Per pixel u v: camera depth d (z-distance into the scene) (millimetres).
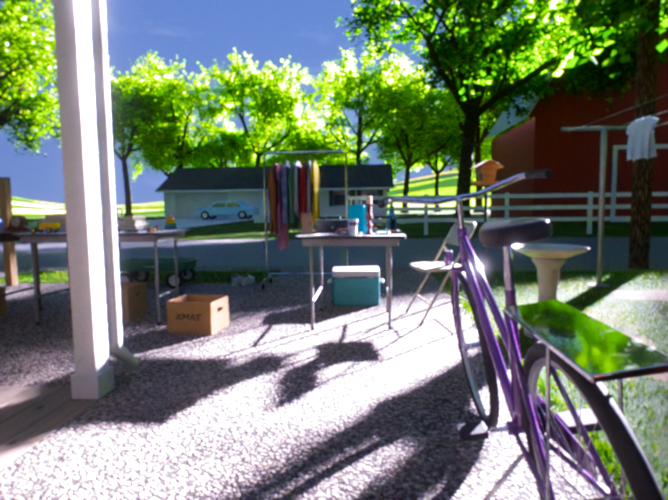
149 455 1709
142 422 1973
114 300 2335
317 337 3215
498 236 1009
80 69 2112
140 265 5213
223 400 2187
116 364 2710
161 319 3788
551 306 969
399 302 4334
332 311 3999
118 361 2762
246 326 3534
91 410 2096
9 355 2902
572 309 922
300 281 5612
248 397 2218
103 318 2281
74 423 1971
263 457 1686
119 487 1515
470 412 2029
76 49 2092
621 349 684
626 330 3294
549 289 3106
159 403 2162
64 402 2187
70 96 2112
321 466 1623
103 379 2253
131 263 5209
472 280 1656
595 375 617
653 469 1580
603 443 1728
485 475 1557
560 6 5814
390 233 3492
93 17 2214
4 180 5443
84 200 2149
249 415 2026
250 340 3162
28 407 2140
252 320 3718
